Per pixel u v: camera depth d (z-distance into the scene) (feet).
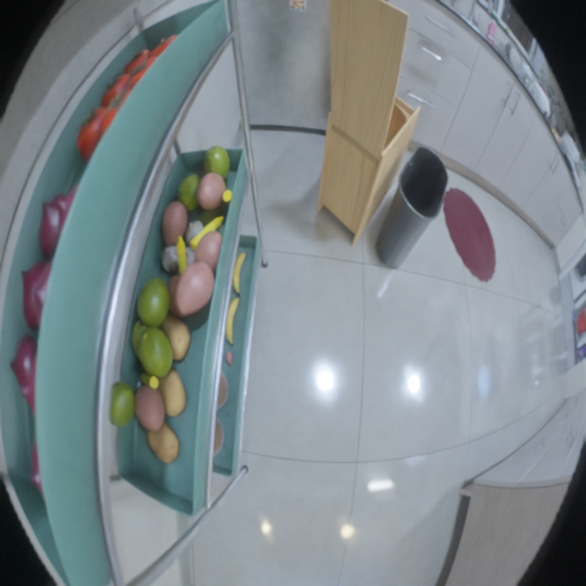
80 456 0.286
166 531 1.649
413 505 2.188
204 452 1.168
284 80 2.949
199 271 1.199
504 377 2.552
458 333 2.812
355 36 1.138
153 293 1.171
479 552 1.072
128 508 1.128
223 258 1.397
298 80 2.927
